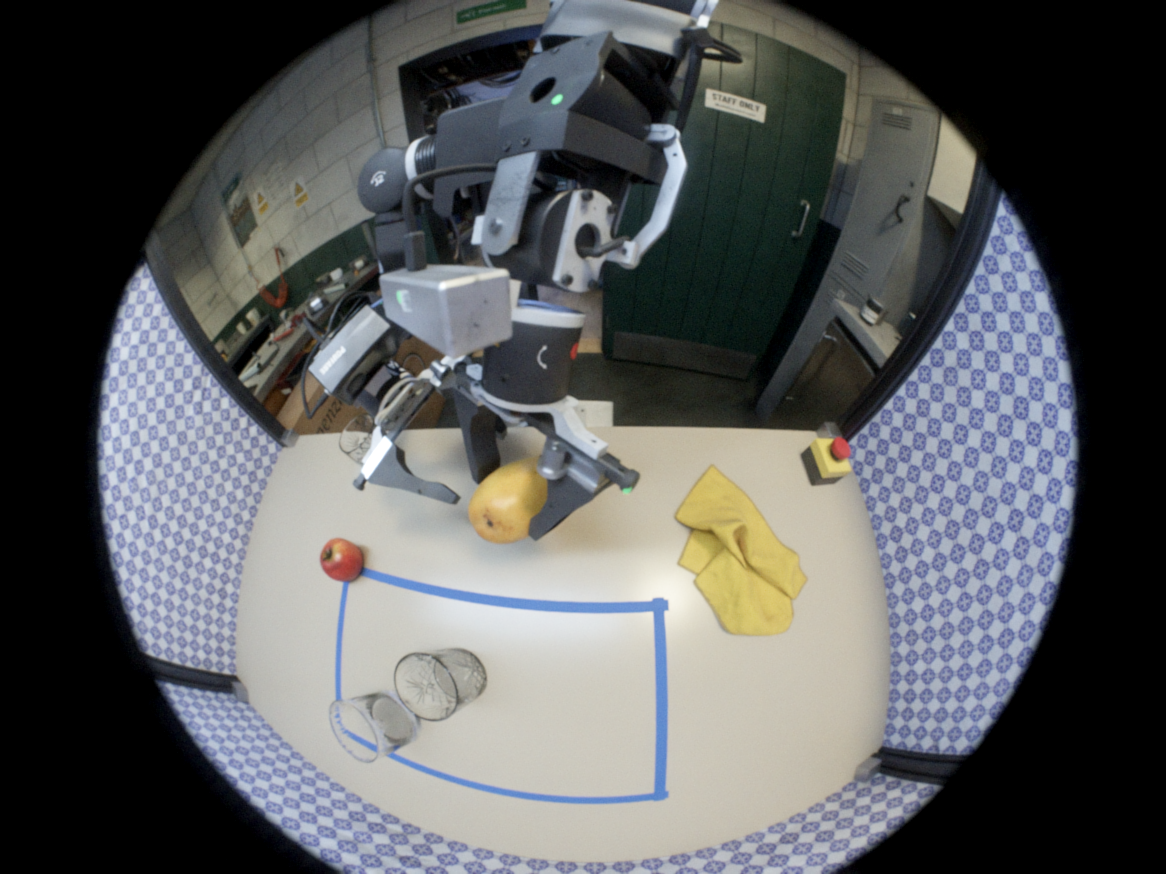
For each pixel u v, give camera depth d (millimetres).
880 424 324
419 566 333
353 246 931
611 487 401
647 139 80
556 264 110
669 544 353
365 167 153
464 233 2551
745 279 1046
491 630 292
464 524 370
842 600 275
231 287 662
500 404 149
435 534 360
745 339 1334
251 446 344
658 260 1086
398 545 348
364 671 232
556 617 304
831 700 187
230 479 271
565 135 61
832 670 216
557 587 325
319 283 981
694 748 194
